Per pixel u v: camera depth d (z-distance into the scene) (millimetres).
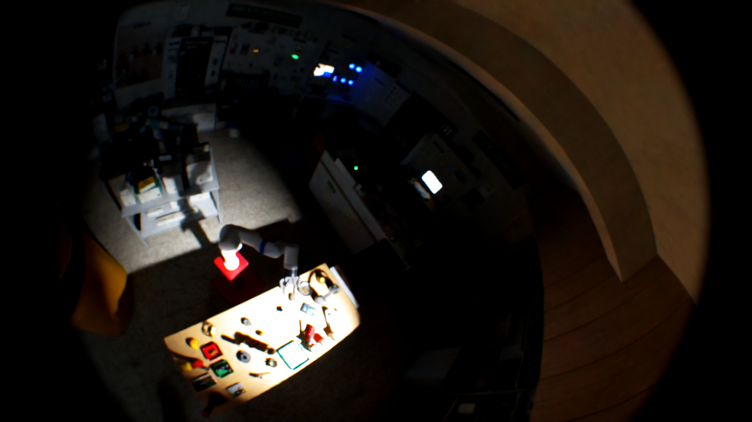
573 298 522
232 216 2164
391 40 3452
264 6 1528
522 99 464
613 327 219
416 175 4084
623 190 284
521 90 454
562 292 618
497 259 3442
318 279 1544
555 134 428
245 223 2240
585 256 639
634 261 256
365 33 3235
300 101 3684
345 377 1770
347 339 2124
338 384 1668
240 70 2375
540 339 1593
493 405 963
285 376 933
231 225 919
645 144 128
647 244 206
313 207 3079
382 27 2553
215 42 1473
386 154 4473
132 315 608
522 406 750
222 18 1231
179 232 1550
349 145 4792
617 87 134
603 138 304
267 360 942
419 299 3160
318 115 4543
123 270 707
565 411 136
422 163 4008
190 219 1567
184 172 1336
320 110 4253
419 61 3287
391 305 2799
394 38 3389
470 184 3476
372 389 1801
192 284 1394
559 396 203
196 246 1643
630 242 274
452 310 3195
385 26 2244
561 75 335
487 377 1549
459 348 1926
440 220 3648
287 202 2838
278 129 3653
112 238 709
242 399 633
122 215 649
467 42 496
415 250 2366
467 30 472
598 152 333
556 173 1846
